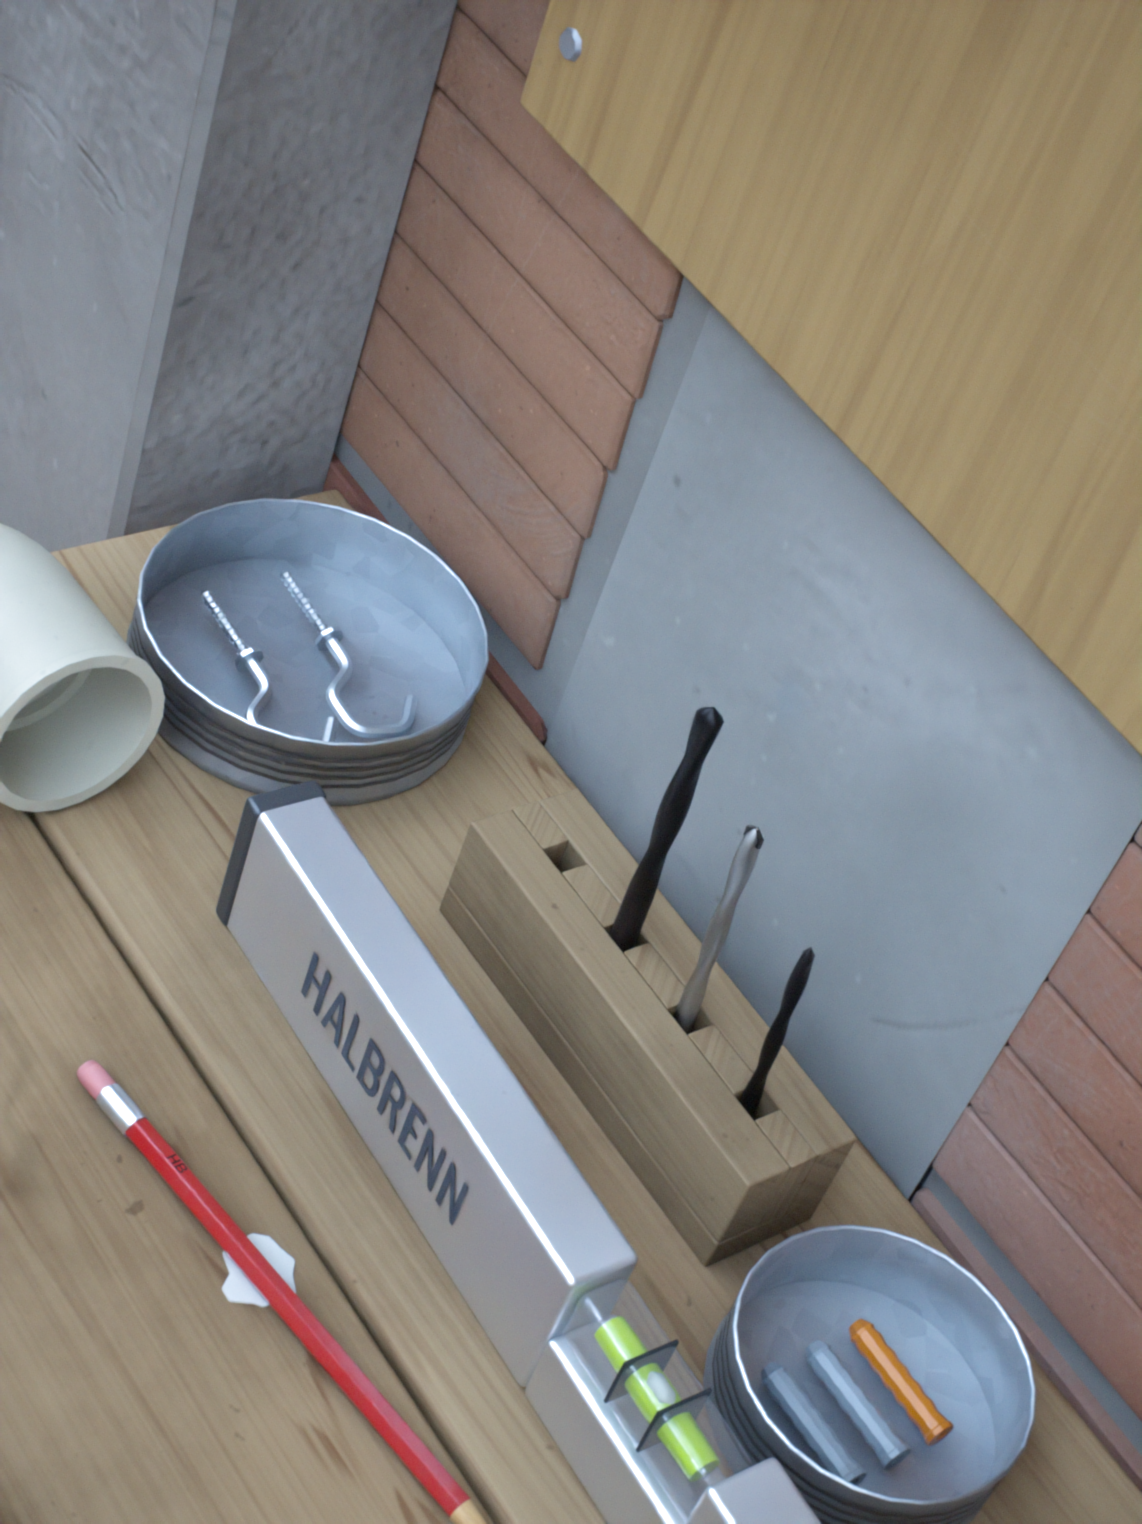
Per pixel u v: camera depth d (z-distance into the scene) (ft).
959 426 2.239
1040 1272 2.501
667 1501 2.160
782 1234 2.492
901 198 2.227
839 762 2.554
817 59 2.265
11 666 2.484
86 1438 2.152
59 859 2.590
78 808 2.618
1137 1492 2.400
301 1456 2.194
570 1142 2.498
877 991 2.594
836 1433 2.346
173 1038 2.457
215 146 2.679
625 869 2.579
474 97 2.754
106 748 2.626
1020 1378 2.350
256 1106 2.428
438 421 2.954
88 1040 2.427
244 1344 2.253
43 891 2.534
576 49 2.510
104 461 2.988
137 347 2.861
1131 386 2.080
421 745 2.713
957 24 2.130
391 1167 2.395
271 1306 2.275
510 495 2.880
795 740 2.599
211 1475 2.160
